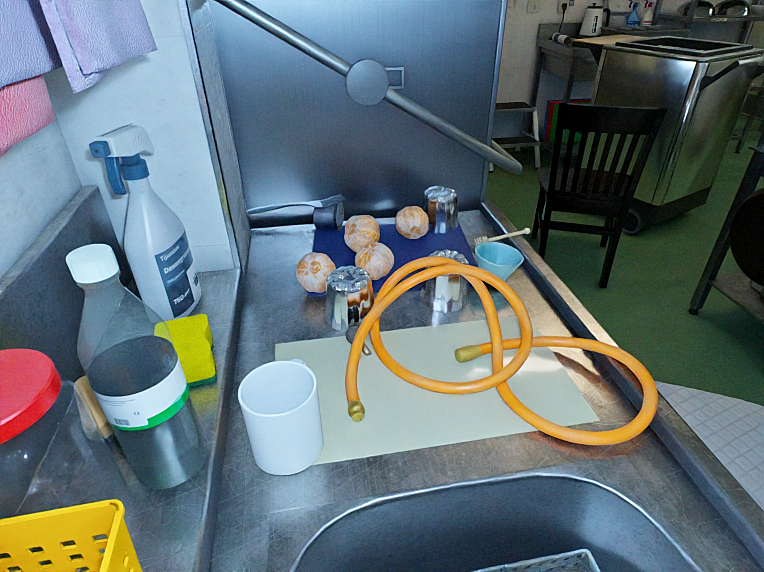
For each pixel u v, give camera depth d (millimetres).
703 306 2352
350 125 974
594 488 527
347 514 499
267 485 523
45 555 335
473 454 555
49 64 359
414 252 936
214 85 764
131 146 589
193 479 490
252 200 1023
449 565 610
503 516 567
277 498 510
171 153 714
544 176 2574
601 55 2766
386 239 981
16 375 360
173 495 475
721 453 1457
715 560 456
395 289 729
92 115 668
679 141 2560
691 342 2129
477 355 678
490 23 916
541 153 4257
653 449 560
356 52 902
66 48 283
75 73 290
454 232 1006
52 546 332
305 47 851
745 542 466
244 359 690
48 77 635
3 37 314
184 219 773
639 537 510
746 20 3609
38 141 610
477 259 827
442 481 526
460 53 936
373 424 591
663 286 2499
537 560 561
